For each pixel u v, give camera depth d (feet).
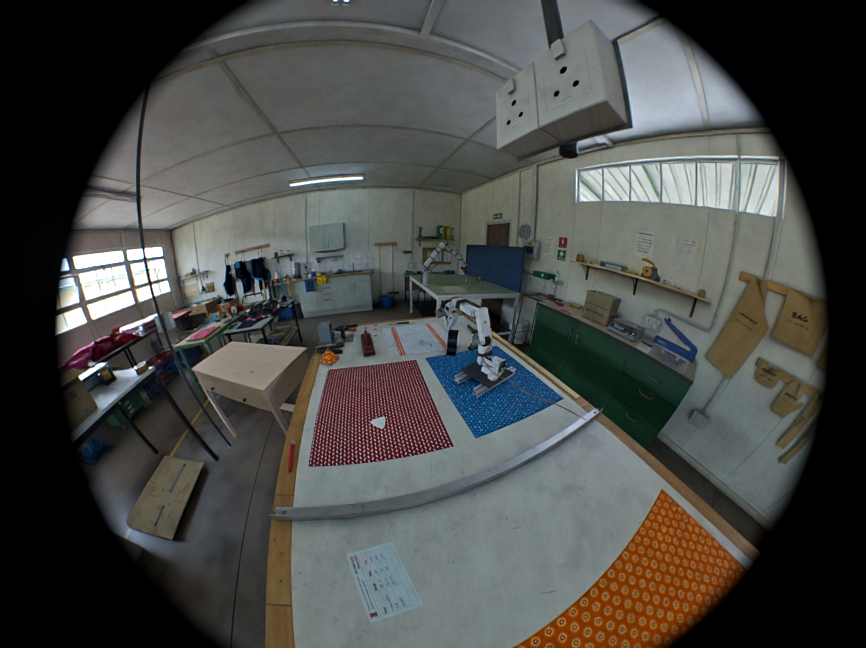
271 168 5.692
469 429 1.905
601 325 5.085
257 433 3.977
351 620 0.322
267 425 4.360
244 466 2.911
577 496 1.090
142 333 2.729
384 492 1.228
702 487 1.653
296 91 2.007
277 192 8.979
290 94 2.021
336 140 5.206
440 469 1.474
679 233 2.819
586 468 1.319
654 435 2.968
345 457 1.471
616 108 0.203
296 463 1.283
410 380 2.630
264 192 8.191
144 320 3.019
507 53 1.529
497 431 1.872
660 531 0.518
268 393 2.696
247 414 4.470
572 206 6.356
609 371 4.529
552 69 0.242
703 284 2.478
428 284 10.165
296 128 3.600
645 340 4.157
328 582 0.503
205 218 7.373
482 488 1.299
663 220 3.172
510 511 1.088
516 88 0.404
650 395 3.251
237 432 3.723
